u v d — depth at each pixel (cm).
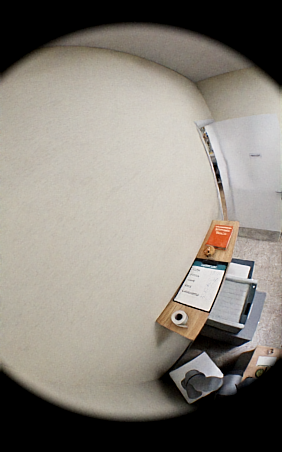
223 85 89.5
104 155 39.2
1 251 21.5
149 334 59.0
